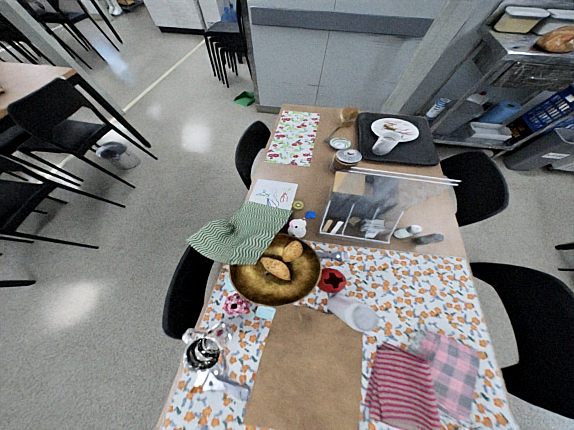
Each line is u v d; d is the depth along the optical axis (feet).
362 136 2.724
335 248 1.866
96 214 4.601
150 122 6.485
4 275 3.836
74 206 4.704
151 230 4.414
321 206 2.121
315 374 1.360
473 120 5.771
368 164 2.474
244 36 5.973
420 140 2.732
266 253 1.790
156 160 5.571
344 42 4.543
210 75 8.259
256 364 1.390
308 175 2.354
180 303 1.550
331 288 1.439
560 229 4.658
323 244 1.885
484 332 1.525
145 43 9.860
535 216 4.838
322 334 1.471
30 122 2.963
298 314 1.533
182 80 7.988
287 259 1.637
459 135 5.381
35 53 8.999
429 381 1.243
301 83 5.659
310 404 1.275
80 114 6.633
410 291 1.674
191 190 5.034
